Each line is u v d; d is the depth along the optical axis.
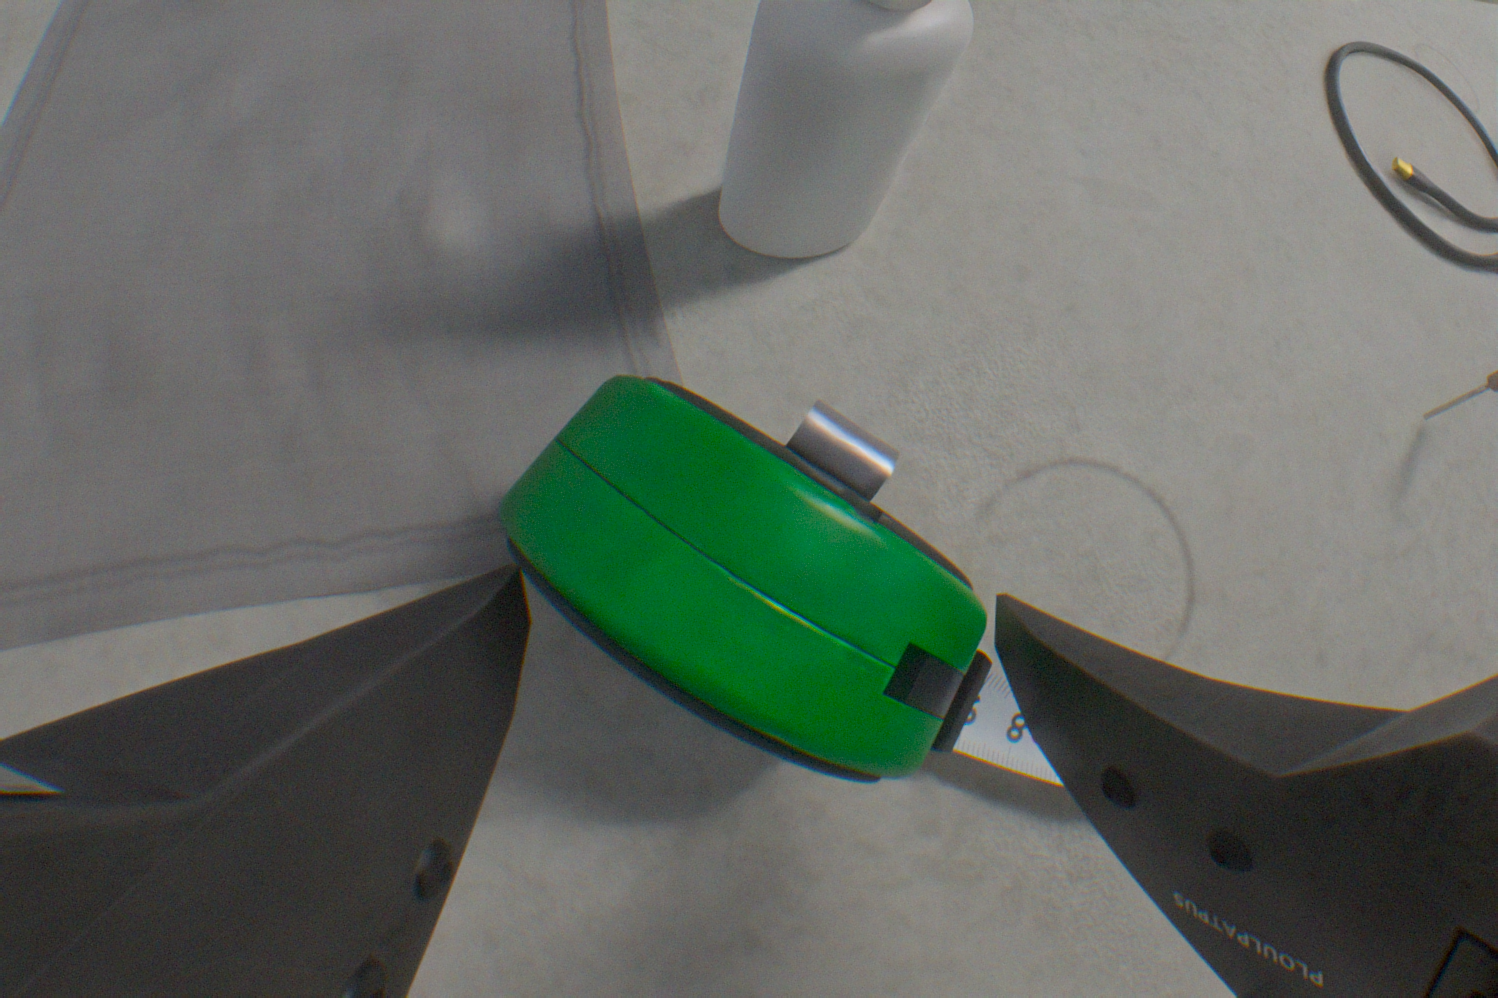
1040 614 0.069
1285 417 0.179
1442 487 0.183
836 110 0.107
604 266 0.112
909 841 0.057
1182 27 0.306
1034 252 0.180
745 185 0.120
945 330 0.149
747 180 0.119
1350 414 0.191
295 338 0.055
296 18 0.087
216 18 0.068
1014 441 0.137
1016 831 0.066
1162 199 0.221
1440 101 0.408
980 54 0.225
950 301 0.156
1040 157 0.207
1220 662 0.113
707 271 0.127
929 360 0.141
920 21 0.108
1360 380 0.204
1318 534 0.152
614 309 0.108
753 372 0.117
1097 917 0.053
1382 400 0.202
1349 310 0.227
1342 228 0.261
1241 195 0.244
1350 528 0.157
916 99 0.117
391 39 0.106
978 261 0.168
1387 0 0.487
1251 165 0.260
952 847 0.059
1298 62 0.341
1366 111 0.343
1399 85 0.390
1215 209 0.231
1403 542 0.160
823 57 0.099
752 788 0.054
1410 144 0.344
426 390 0.071
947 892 0.050
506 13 0.132
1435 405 0.211
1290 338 0.203
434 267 0.087
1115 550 0.127
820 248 0.141
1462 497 0.183
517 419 0.080
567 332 0.098
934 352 0.144
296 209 0.068
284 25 0.084
